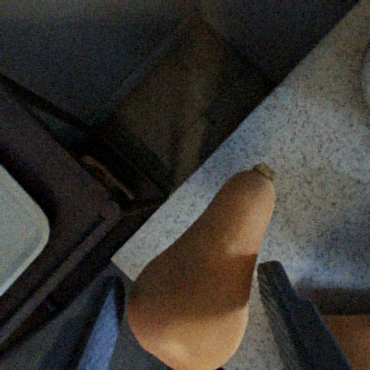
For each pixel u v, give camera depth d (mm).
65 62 776
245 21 966
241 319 141
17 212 459
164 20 998
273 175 157
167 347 129
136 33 930
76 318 117
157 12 929
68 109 956
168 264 146
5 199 461
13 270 446
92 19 731
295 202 243
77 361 97
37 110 834
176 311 130
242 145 248
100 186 434
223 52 1178
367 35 246
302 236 242
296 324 102
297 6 731
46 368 95
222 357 134
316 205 242
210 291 134
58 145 441
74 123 856
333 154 243
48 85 792
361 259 238
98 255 1041
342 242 240
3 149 469
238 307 139
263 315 240
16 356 1167
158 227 249
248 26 977
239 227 144
